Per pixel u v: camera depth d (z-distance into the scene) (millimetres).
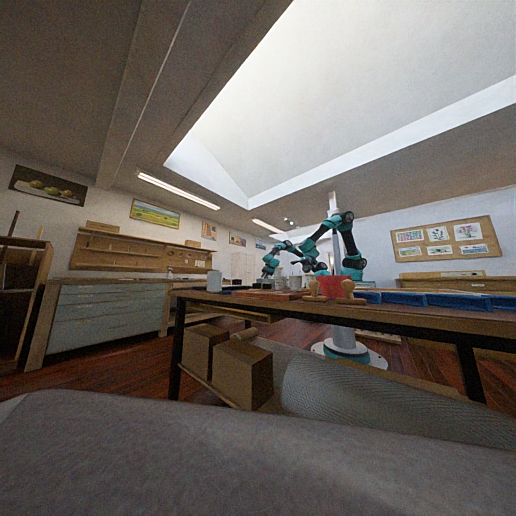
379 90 1450
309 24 1235
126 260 2176
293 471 65
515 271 1626
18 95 1119
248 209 2930
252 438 78
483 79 1272
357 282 1107
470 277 1340
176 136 1432
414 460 67
